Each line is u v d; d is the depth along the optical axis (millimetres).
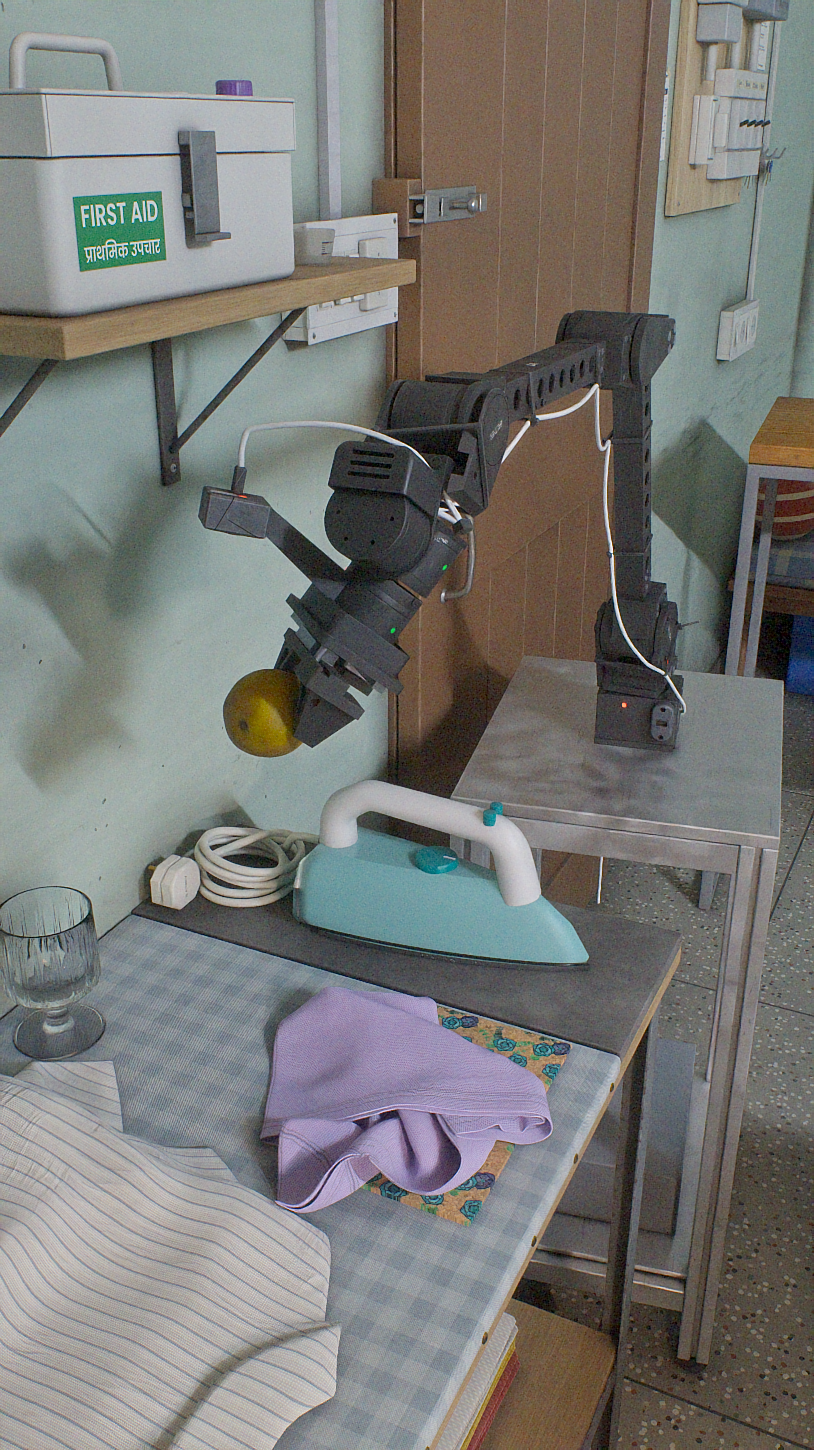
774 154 3022
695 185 2588
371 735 1721
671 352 2732
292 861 1296
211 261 864
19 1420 757
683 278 2714
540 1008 1140
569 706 1699
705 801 1458
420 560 854
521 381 996
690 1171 1856
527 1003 1147
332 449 1485
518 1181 952
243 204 885
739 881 1417
